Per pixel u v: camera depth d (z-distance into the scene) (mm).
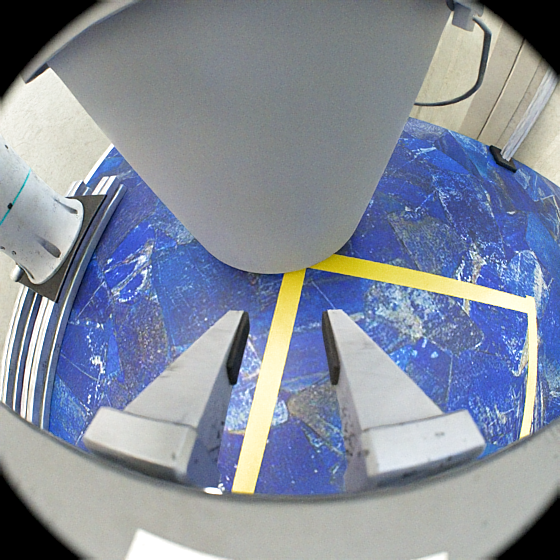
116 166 391
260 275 282
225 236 188
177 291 281
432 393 222
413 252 283
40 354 218
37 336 229
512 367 219
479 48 248
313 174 124
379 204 310
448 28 350
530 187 327
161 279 288
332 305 265
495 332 238
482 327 242
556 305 238
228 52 52
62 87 324
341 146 109
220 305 272
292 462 208
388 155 151
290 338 255
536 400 195
